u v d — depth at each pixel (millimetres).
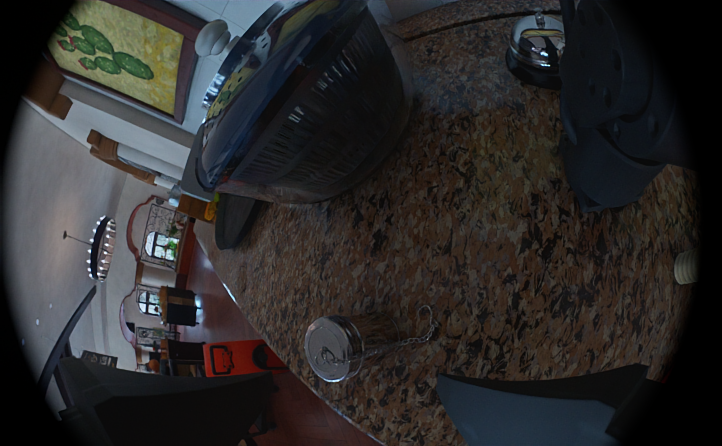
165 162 1569
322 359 106
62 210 1191
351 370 96
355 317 127
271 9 93
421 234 153
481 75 144
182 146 996
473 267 120
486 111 136
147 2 132
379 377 137
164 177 3882
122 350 3995
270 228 315
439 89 174
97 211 2772
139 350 4712
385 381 133
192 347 2935
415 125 183
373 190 196
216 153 96
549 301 80
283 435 1272
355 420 133
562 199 87
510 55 114
